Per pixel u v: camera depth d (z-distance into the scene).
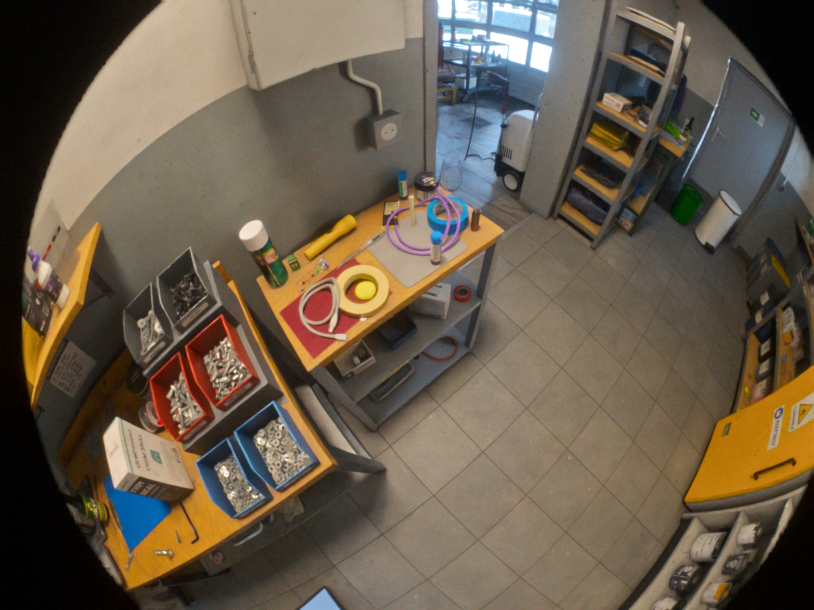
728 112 1.299
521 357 1.497
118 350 0.457
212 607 0.660
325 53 0.352
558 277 1.761
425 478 1.201
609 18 0.718
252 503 0.390
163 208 0.406
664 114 1.125
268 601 0.791
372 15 0.334
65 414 0.291
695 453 1.146
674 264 1.881
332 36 0.331
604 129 1.357
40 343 0.133
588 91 1.151
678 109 1.714
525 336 1.557
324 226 0.801
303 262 0.747
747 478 0.585
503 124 1.819
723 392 1.317
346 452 0.694
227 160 0.462
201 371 0.418
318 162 0.639
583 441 1.264
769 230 1.515
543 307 1.649
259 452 0.444
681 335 1.553
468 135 2.684
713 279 1.832
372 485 1.178
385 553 1.013
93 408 0.394
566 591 0.864
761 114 0.870
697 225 2.213
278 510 0.910
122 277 0.394
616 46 0.962
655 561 0.852
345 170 0.714
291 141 0.545
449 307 1.055
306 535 1.027
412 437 1.297
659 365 1.451
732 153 1.575
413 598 0.893
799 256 1.085
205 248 0.555
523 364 1.478
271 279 0.669
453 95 3.052
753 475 0.554
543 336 1.557
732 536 0.465
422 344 0.984
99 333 0.383
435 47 0.561
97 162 0.204
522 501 1.136
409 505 1.136
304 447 0.429
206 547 0.327
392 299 0.688
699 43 0.943
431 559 1.003
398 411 1.358
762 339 1.348
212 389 0.421
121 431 0.270
